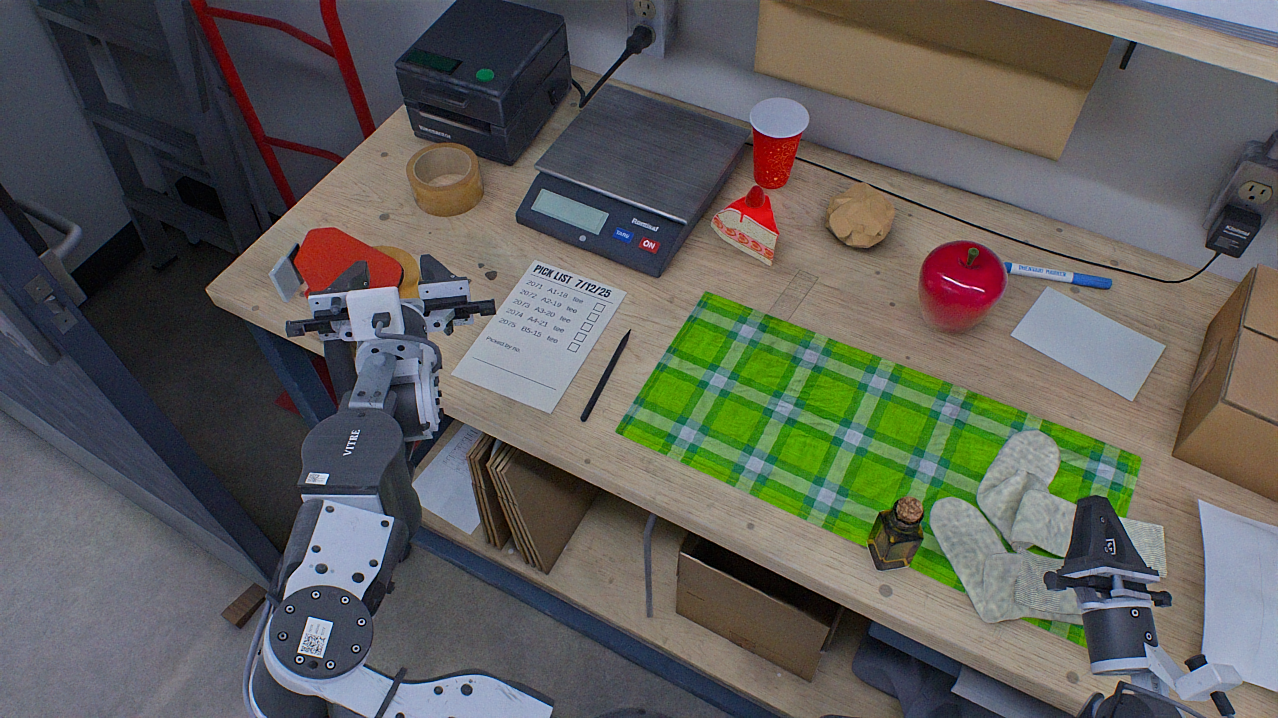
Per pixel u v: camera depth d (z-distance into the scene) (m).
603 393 1.065
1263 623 0.816
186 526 1.765
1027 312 1.128
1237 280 1.159
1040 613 0.891
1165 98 1.034
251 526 1.573
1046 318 1.121
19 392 1.676
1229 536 0.890
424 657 1.782
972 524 0.948
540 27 1.279
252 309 1.152
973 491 0.979
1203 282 1.153
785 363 1.086
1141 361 1.079
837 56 0.991
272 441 2.087
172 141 1.948
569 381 1.075
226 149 1.937
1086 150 1.133
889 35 0.942
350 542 0.553
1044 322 1.117
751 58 1.277
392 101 1.768
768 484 0.988
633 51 1.248
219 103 1.915
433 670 1.767
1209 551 0.889
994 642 0.883
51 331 1.071
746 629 1.487
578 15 1.375
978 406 1.045
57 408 1.539
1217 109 1.012
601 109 1.295
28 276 1.016
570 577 1.644
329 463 0.588
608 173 1.214
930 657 1.000
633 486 0.990
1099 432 1.023
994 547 0.933
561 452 1.018
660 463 1.007
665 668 1.562
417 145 1.336
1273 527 0.907
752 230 1.158
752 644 1.523
